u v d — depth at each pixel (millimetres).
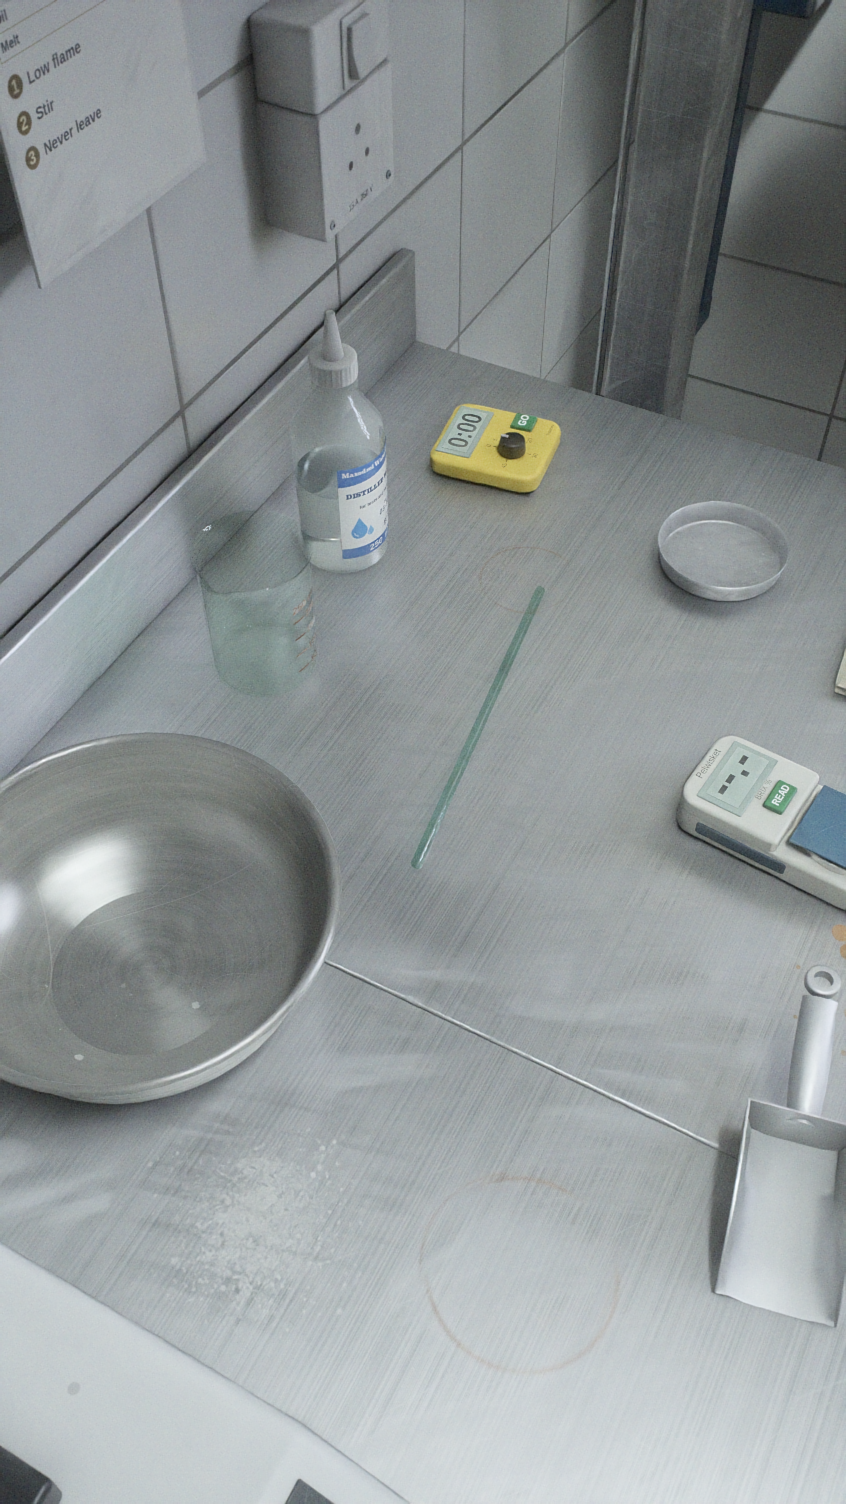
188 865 780
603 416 1060
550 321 1447
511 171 1215
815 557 954
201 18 764
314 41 790
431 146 1062
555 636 907
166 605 926
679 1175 668
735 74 1212
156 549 888
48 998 731
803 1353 615
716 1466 586
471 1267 640
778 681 879
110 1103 662
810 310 1651
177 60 716
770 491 1000
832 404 1725
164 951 751
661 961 745
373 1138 681
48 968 743
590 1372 610
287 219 884
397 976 740
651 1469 586
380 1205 659
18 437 752
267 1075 704
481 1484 582
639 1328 622
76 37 647
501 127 1163
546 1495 579
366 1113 690
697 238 1298
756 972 740
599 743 846
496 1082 700
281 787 735
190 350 869
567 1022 722
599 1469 586
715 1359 614
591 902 770
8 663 792
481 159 1151
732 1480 583
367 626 914
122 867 779
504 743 847
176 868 780
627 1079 701
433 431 1050
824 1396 604
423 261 1123
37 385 751
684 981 737
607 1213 656
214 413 922
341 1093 697
